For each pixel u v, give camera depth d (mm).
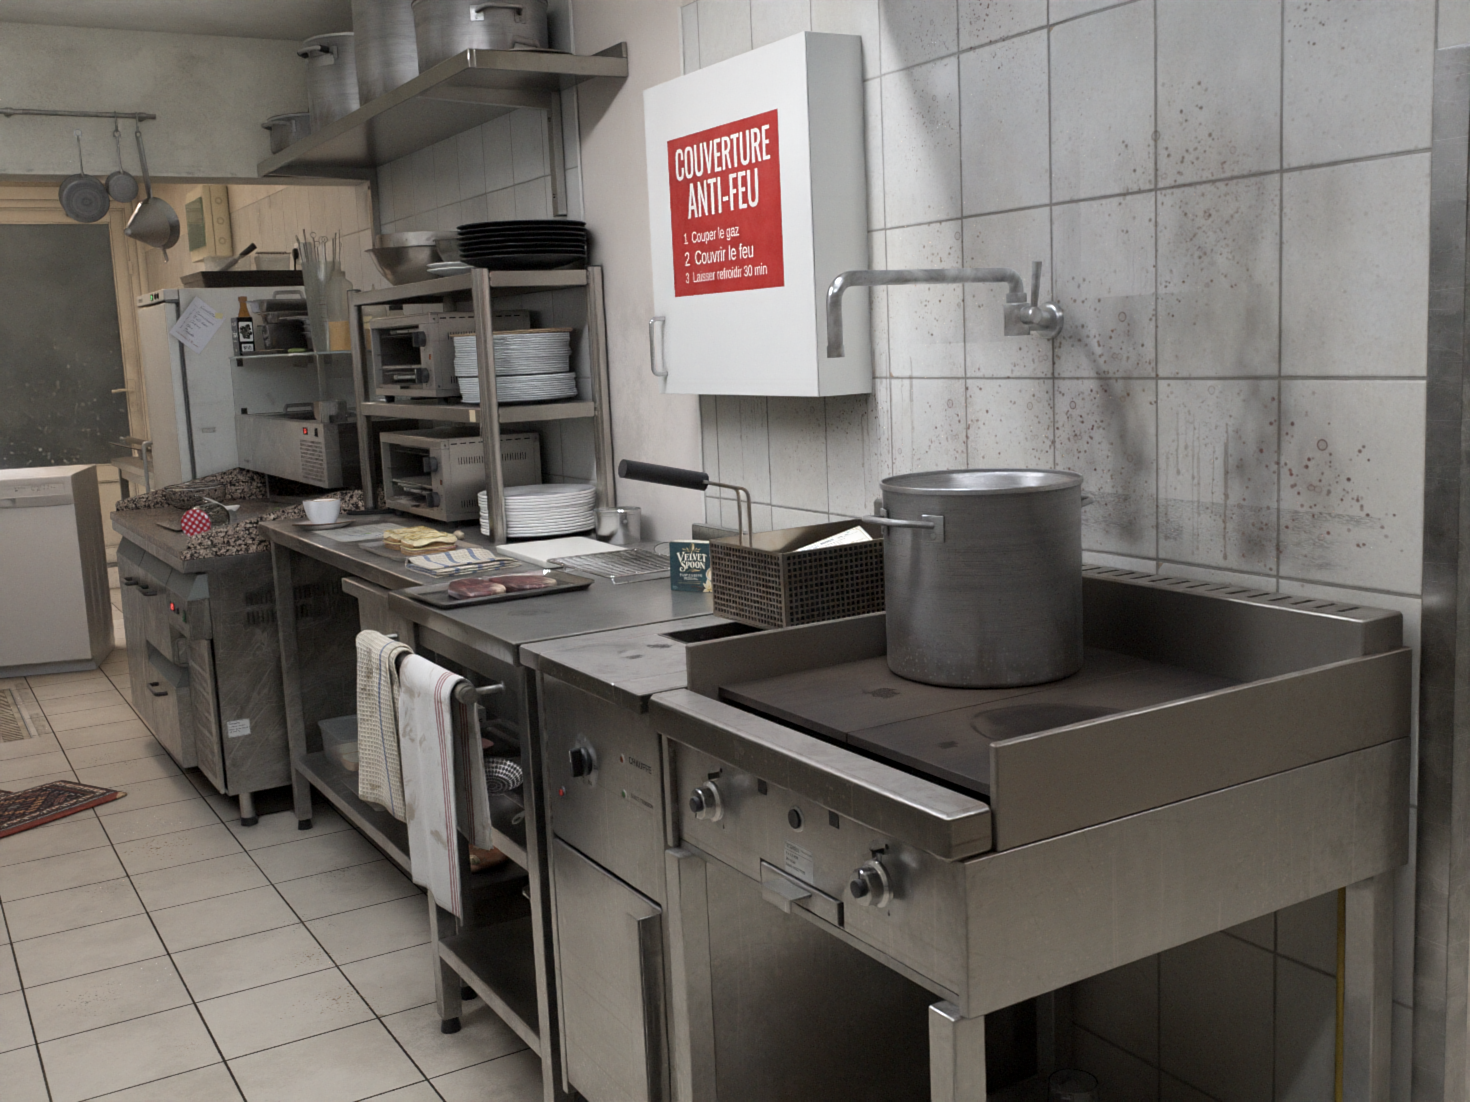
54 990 3110
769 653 1905
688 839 1835
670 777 1842
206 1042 2841
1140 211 1950
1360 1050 1717
